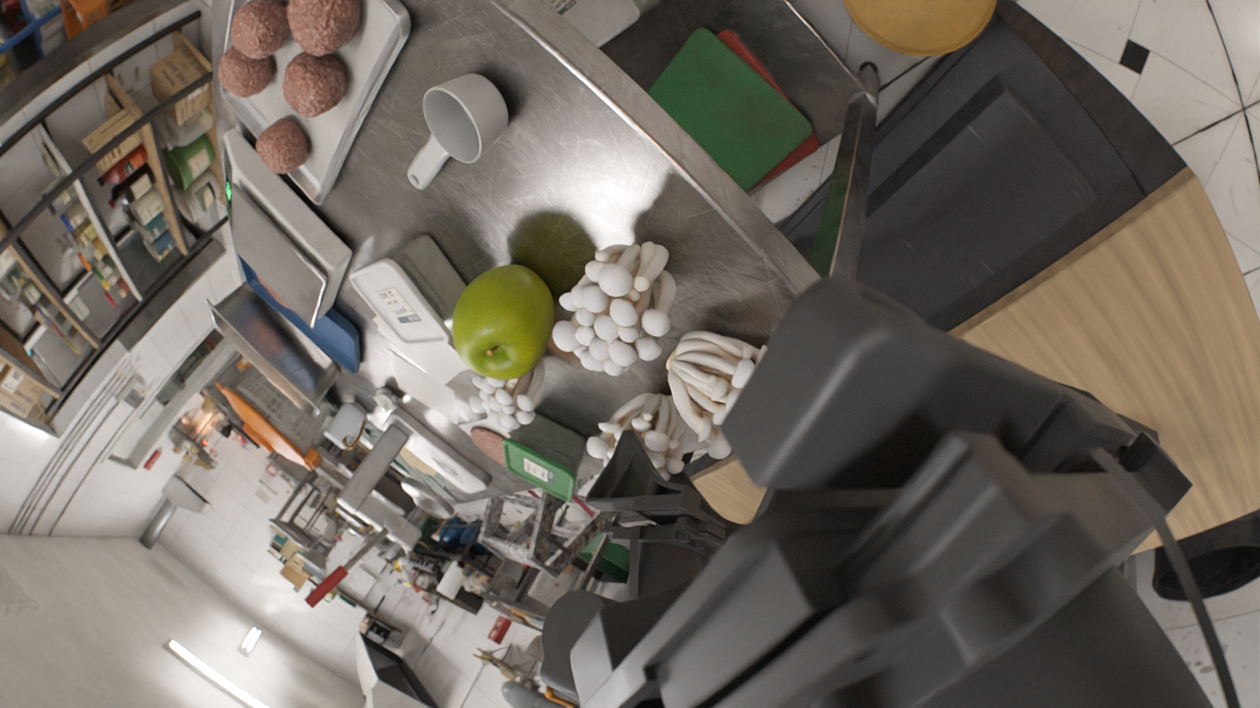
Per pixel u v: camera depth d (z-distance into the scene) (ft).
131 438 16.179
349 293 2.122
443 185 1.339
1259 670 1.807
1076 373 1.056
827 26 2.913
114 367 8.033
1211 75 1.680
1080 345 0.998
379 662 19.037
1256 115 1.589
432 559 18.828
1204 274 0.696
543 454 2.174
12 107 2.388
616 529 1.292
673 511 1.154
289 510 20.452
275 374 3.030
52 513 7.042
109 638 6.323
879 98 3.135
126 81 4.208
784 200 4.109
